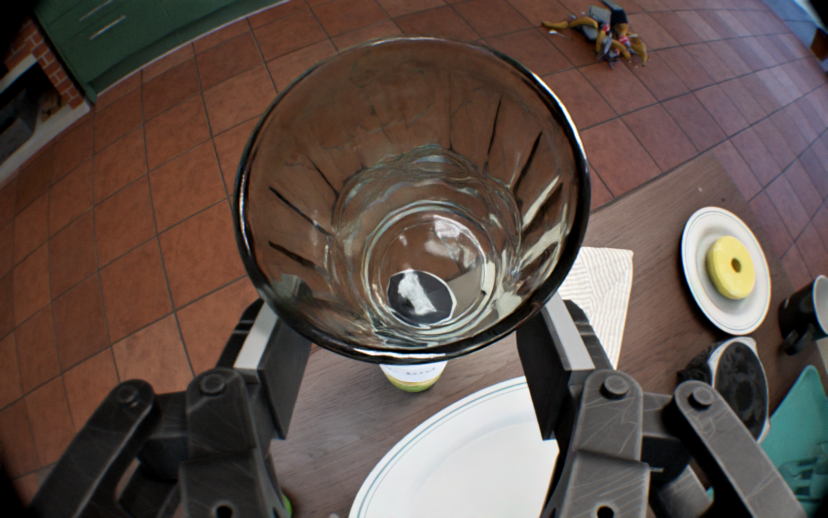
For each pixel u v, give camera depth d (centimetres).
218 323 119.3
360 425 41.4
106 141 145.0
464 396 42.8
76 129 148.5
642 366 44.3
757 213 143.1
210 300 121.8
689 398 6.6
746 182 149.0
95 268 123.4
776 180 152.0
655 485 6.9
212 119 148.0
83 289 120.1
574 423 6.8
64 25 106.3
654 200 52.7
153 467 6.5
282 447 40.0
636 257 49.4
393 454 37.8
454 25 171.3
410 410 42.1
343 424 41.3
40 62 109.4
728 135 158.8
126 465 5.3
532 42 169.5
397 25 170.2
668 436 6.4
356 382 43.0
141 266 124.7
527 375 10.4
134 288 121.7
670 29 188.4
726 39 195.9
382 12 173.9
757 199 146.0
